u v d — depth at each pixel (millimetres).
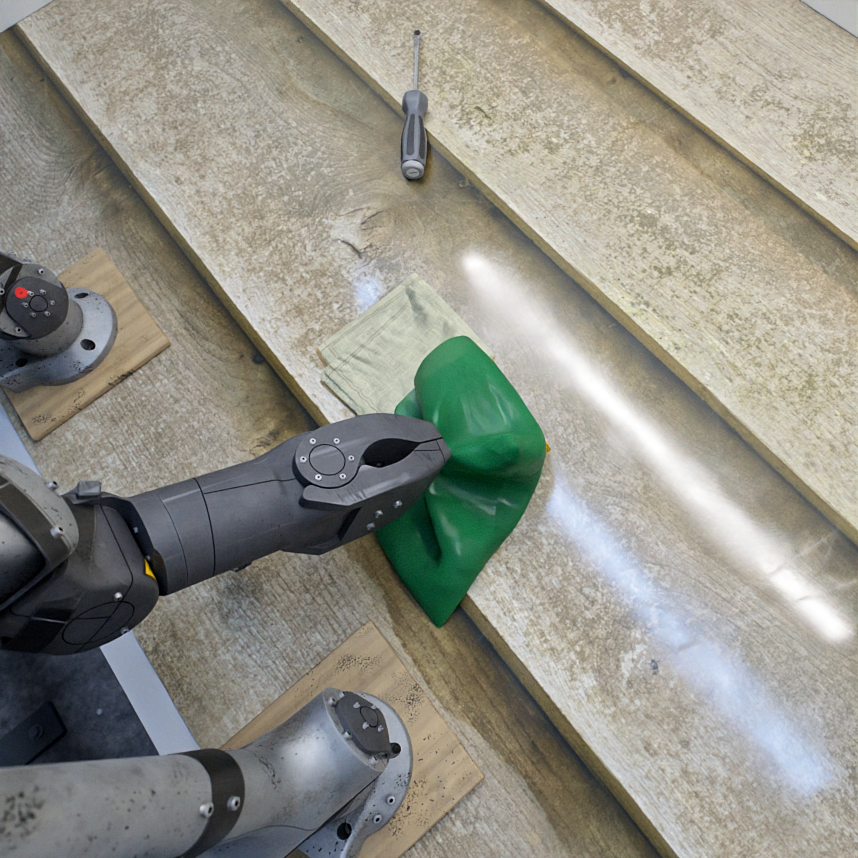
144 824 286
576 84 782
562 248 707
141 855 289
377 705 548
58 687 1291
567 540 601
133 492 652
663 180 726
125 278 741
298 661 584
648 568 587
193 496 428
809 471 604
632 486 613
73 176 798
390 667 568
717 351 652
